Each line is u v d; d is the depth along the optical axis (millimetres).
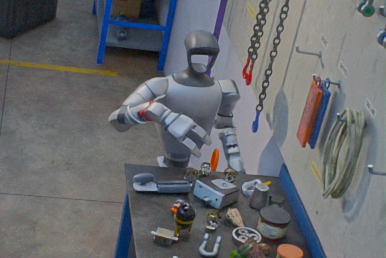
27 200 4312
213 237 2788
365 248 2308
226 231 2832
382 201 2237
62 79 5627
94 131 5072
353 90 2508
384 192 2231
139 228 2762
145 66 6044
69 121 5129
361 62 2473
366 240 2308
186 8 5439
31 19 6247
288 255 2666
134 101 3083
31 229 4101
